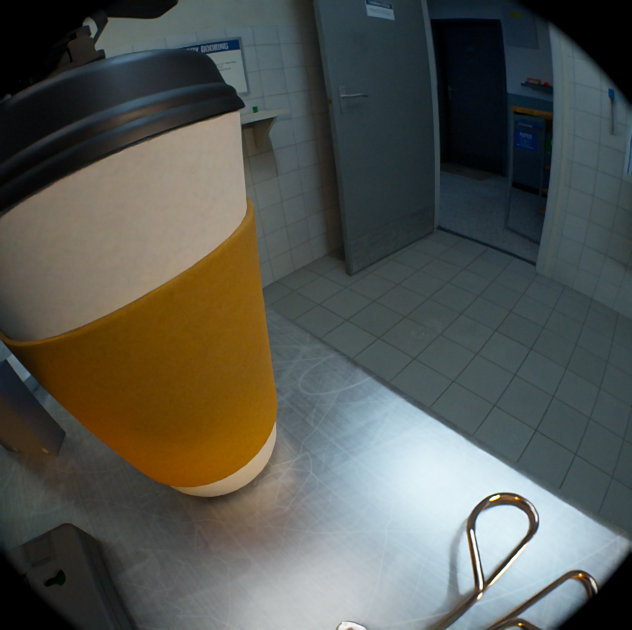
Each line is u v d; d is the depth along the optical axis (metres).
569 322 1.455
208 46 1.111
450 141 3.834
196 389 0.058
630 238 1.192
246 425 0.075
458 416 1.181
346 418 0.111
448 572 0.067
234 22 1.117
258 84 1.389
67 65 0.097
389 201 1.901
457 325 1.563
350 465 0.098
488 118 3.221
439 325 1.580
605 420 0.990
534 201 2.786
